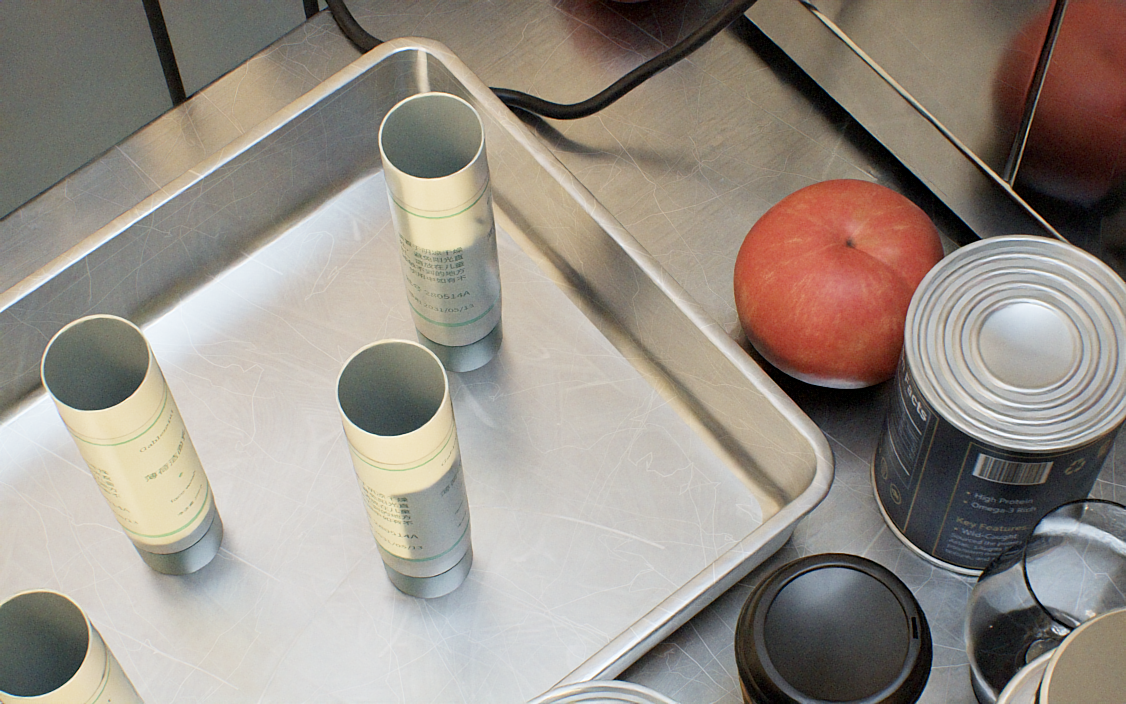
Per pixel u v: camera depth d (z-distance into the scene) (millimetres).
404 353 729
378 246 913
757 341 848
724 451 864
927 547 838
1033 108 800
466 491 794
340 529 855
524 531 852
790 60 955
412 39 892
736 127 940
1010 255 774
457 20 969
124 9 959
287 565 848
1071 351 757
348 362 718
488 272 823
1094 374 752
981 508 788
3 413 880
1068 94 774
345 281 906
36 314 855
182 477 781
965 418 745
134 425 728
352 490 862
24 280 846
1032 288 768
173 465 768
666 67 906
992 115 826
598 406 876
